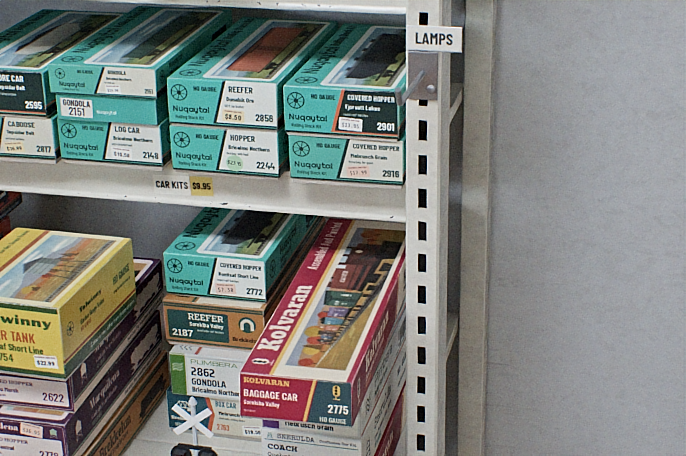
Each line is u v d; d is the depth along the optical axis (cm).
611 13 122.6
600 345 136.1
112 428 110.1
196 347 113.4
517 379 139.9
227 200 108.5
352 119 99.9
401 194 104.6
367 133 100.1
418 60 95.9
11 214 147.0
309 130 101.2
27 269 102.5
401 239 114.7
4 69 105.7
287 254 115.7
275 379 93.6
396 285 107.4
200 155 104.8
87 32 115.6
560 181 130.2
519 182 131.2
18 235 108.7
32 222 146.7
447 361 141.1
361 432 99.9
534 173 130.5
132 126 105.5
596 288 133.7
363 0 99.2
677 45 122.3
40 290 99.0
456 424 143.8
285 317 101.7
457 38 94.5
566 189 130.3
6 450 103.8
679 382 135.6
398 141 100.2
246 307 110.6
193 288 112.0
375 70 103.4
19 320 97.6
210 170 105.1
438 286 103.1
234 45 110.8
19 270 102.4
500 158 130.7
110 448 110.0
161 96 104.9
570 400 139.4
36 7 136.4
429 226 101.1
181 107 103.4
